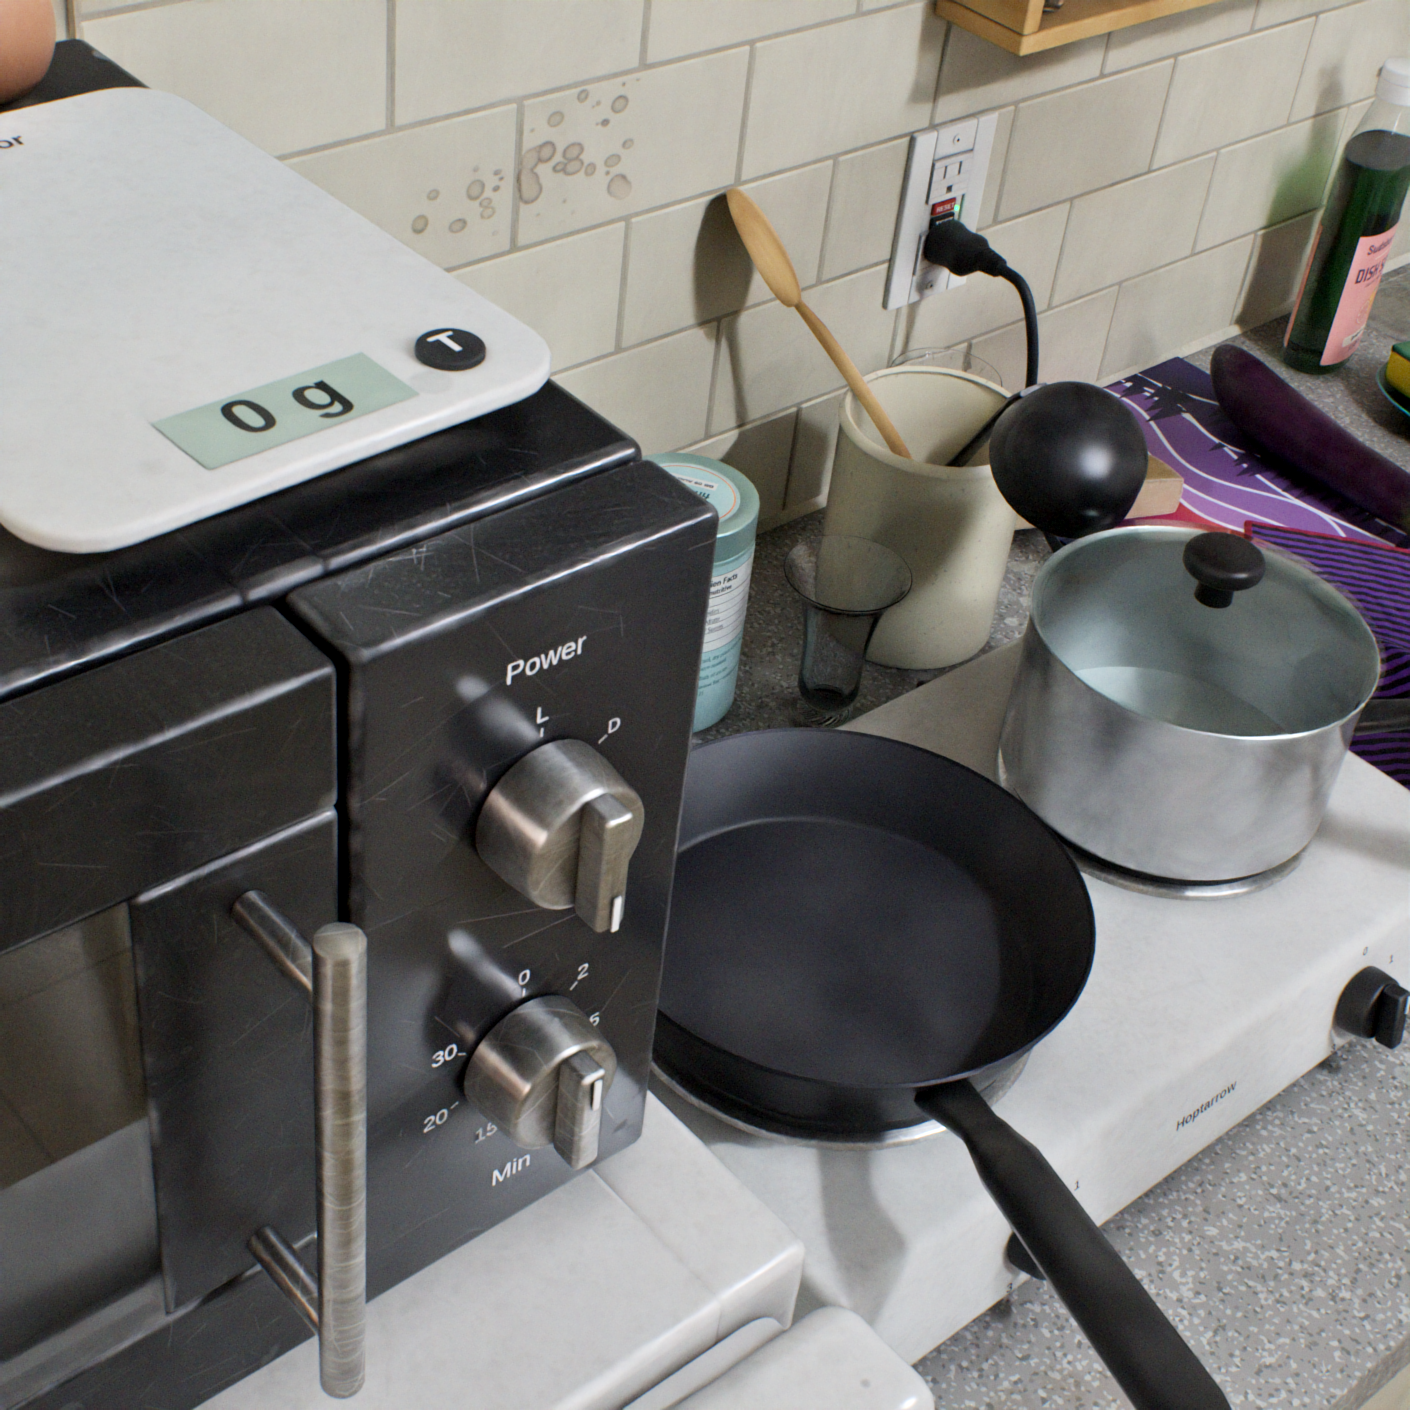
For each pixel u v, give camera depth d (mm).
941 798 1014
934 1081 856
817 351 1317
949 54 1249
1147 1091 941
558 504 538
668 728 580
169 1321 576
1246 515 1438
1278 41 1469
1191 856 1017
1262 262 1616
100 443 503
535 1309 662
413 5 982
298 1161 575
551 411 567
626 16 1070
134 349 536
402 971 560
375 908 538
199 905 494
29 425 506
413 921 551
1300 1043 1023
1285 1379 921
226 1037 526
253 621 490
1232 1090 991
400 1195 617
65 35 885
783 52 1158
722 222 1198
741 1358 675
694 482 1162
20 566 494
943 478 1187
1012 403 1124
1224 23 1415
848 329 1326
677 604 553
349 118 993
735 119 1161
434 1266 671
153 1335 574
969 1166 896
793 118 1191
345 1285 539
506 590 509
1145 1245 968
